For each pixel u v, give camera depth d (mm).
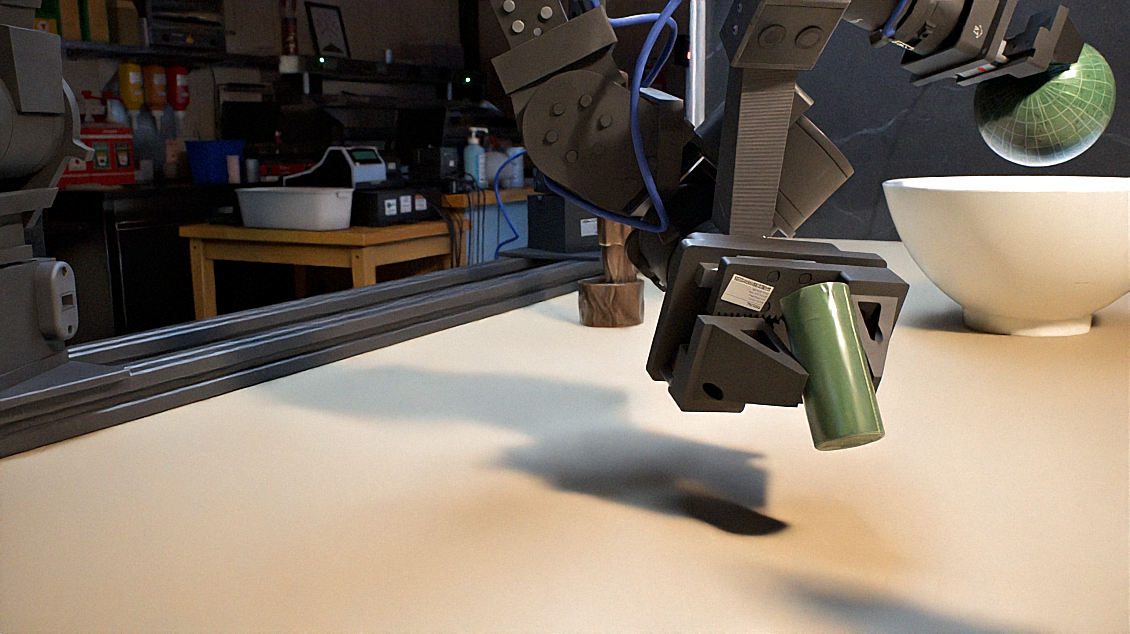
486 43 7909
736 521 455
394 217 3148
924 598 377
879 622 359
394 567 411
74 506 488
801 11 436
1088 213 763
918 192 833
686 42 4974
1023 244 788
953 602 374
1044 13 714
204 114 5768
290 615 371
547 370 756
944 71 770
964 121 1533
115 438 599
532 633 355
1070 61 728
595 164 511
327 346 793
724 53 1697
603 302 918
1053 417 612
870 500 478
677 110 503
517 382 720
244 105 5682
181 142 5642
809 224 1673
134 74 5126
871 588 386
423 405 662
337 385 720
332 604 380
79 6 4766
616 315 917
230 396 694
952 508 466
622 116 506
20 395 558
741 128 472
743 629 355
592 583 394
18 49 544
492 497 490
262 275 5329
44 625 367
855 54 1595
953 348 810
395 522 460
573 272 1129
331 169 3161
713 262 452
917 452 549
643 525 452
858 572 400
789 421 612
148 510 480
